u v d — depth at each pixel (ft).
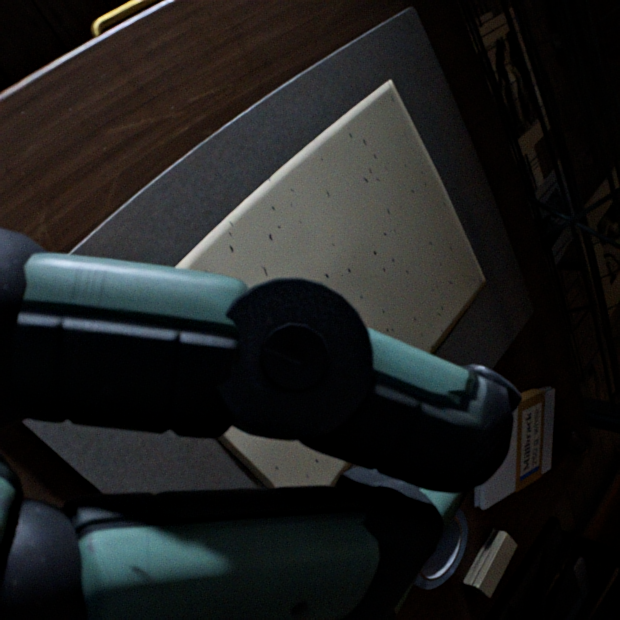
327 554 0.221
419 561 0.255
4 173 1.061
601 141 2.311
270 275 1.638
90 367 0.172
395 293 2.015
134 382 0.179
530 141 3.638
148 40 1.171
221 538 0.197
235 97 1.389
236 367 0.188
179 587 0.182
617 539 12.227
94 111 1.150
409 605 2.637
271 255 1.620
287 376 0.192
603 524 11.407
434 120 1.900
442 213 2.067
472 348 2.422
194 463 1.641
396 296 2.023
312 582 0.220
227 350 0.185
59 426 1.325
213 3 1.243
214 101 1.352
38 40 3.030
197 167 1.372
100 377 0.175
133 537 0.178
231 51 1.328
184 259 1.434
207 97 1.334
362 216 1.811
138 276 0.176
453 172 2.047
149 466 1.539
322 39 1.502
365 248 1.860
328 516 0.231
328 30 1.504
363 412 0.207
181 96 1.285
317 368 0.195
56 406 0.181
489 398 0.225
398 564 0.249
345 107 1.626
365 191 1.787
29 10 2.951
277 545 0.209
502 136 2.214
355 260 1.845
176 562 0.182
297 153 1.568
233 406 0.190
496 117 2.155
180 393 0.186
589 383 10.024
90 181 1.207
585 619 11.431
